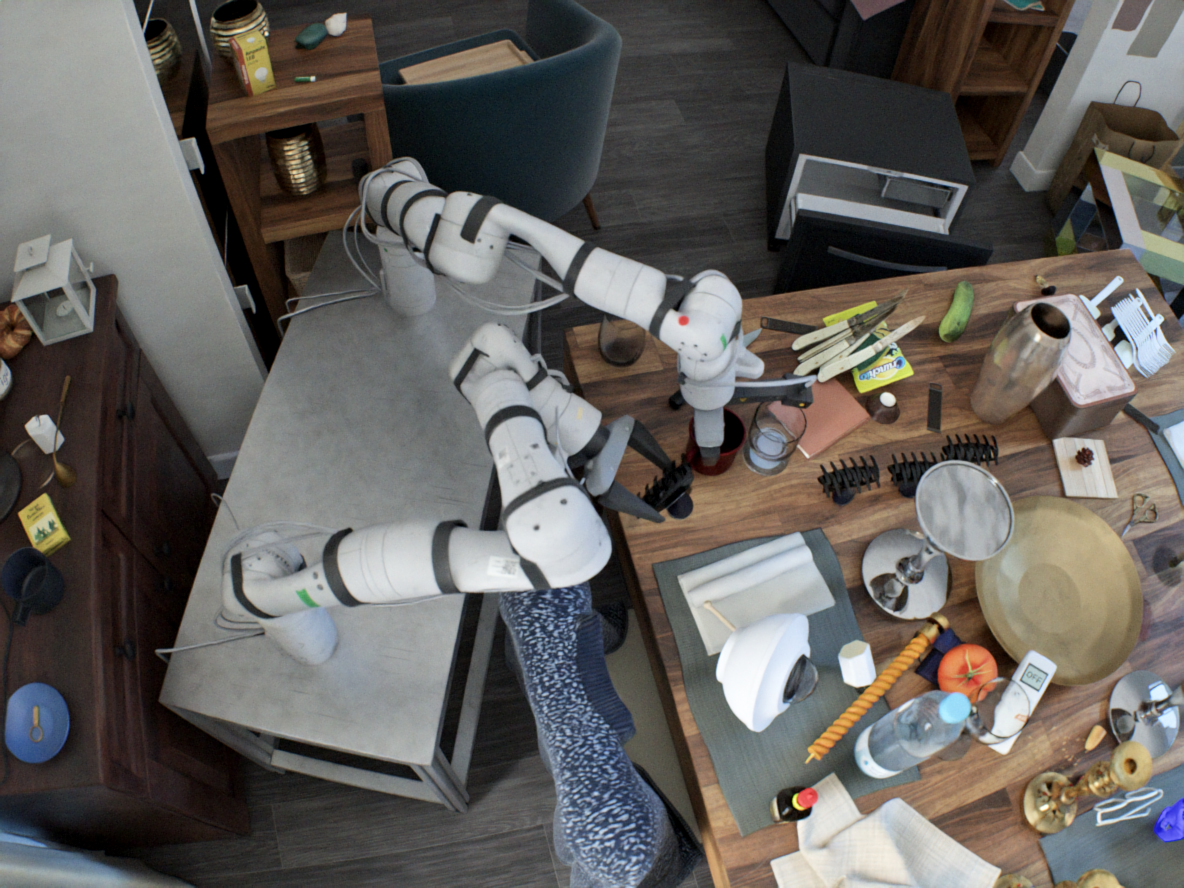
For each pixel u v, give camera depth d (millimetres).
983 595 1232
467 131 2004
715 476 1364
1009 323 1305
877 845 1044
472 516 1429
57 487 1198
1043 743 1142
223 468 2117
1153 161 2566
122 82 1161
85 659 1060
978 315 1581
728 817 1085
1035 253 2772
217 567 1351
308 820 1721
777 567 1253
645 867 1016
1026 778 1113
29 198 1272
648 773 1387
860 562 1291
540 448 946
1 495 1159
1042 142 2796
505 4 3389
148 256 1483
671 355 1486
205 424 1963
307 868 1663
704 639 1217
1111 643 1200
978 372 1506
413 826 1735
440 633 1319
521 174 2178
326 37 1656
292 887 1636
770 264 2645
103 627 1173
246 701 1236
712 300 1011
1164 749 1117
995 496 1107
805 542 1307
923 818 1083
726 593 1232
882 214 2486
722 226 2721
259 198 1797
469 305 1665
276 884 1635
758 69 3217
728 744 1138
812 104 2460
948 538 1071
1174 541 1334
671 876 1266
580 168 2319
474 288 1688
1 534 1147
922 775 1119
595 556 906
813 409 1425
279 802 1736
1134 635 1189
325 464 1465
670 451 1385
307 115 1546
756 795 1101
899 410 1449
